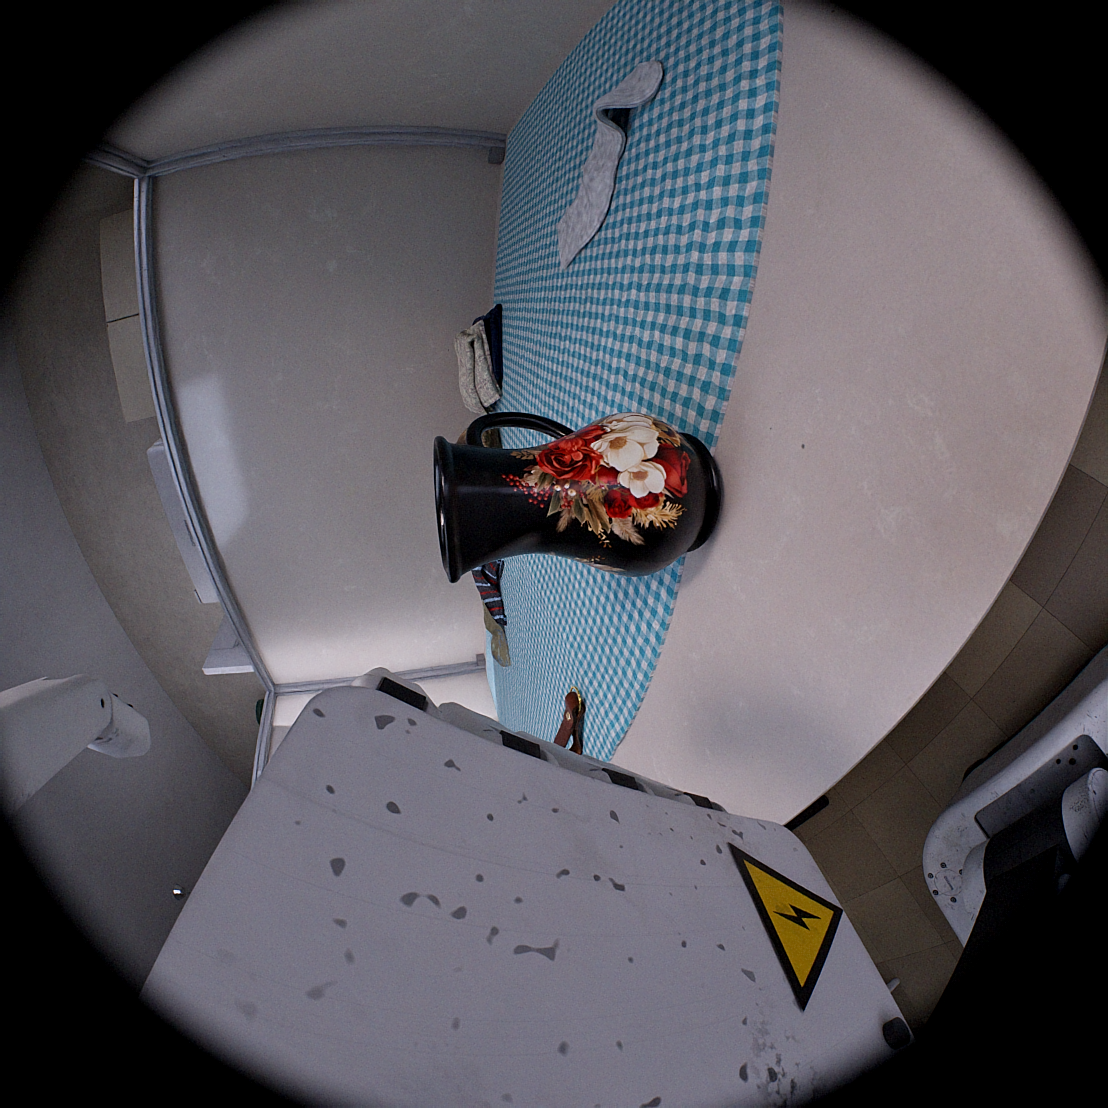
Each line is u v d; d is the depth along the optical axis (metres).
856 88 0.073
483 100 0.403
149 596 1.635
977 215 0.061
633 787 0.063
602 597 0.383
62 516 1.183
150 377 0.540
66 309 0.794
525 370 0.545
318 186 0.505
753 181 0.142
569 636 0.475
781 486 0.178
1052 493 0.065
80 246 0.693
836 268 0.123
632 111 0.208
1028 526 0.073
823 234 0.122
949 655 0.102
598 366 0.338
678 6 0.120
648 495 0.191
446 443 0.184
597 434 0.205
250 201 0.469
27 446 0.902
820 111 0.094
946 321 0.087
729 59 0.116
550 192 0.379
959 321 0.082
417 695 0.057
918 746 0.650
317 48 0.209
